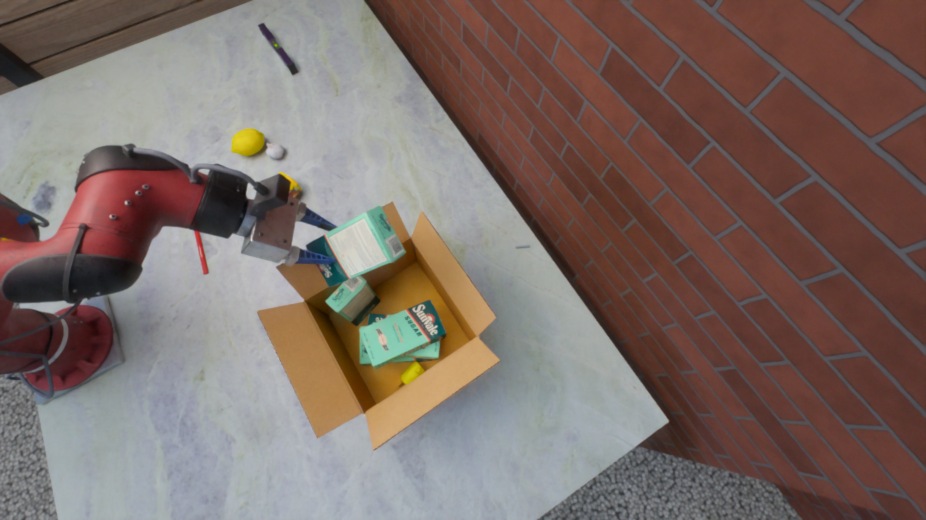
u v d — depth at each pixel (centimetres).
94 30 148.6
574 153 82.6
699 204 60.1
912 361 44.1
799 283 51.8
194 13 162.1
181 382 92.8
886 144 36.7
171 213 49.8
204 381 92.9
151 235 48.0
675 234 68.0
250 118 122.0
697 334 76.5
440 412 90.6
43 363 82.0
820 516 135.8
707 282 67.0
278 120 121.8
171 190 49.1
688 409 93.9
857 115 37.5
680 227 66.1
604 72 63.7
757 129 46.7
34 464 152.1
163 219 49.6
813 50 38.0
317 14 139.4
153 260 104.3
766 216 51.3
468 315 79.6
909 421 47.8
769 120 45.0
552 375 93.7
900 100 34.3
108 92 125.8
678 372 89.6
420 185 113.2
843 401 54.8
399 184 113.3
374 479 85.4
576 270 110.2
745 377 70.4
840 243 44.8
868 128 37.3
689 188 60.3
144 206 46.7
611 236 86.0
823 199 44.0
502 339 96.9
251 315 98.8
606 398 91.8
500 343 96.5
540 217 113.7
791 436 67.5
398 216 83.0
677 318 79.7
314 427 66.1
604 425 89.7
